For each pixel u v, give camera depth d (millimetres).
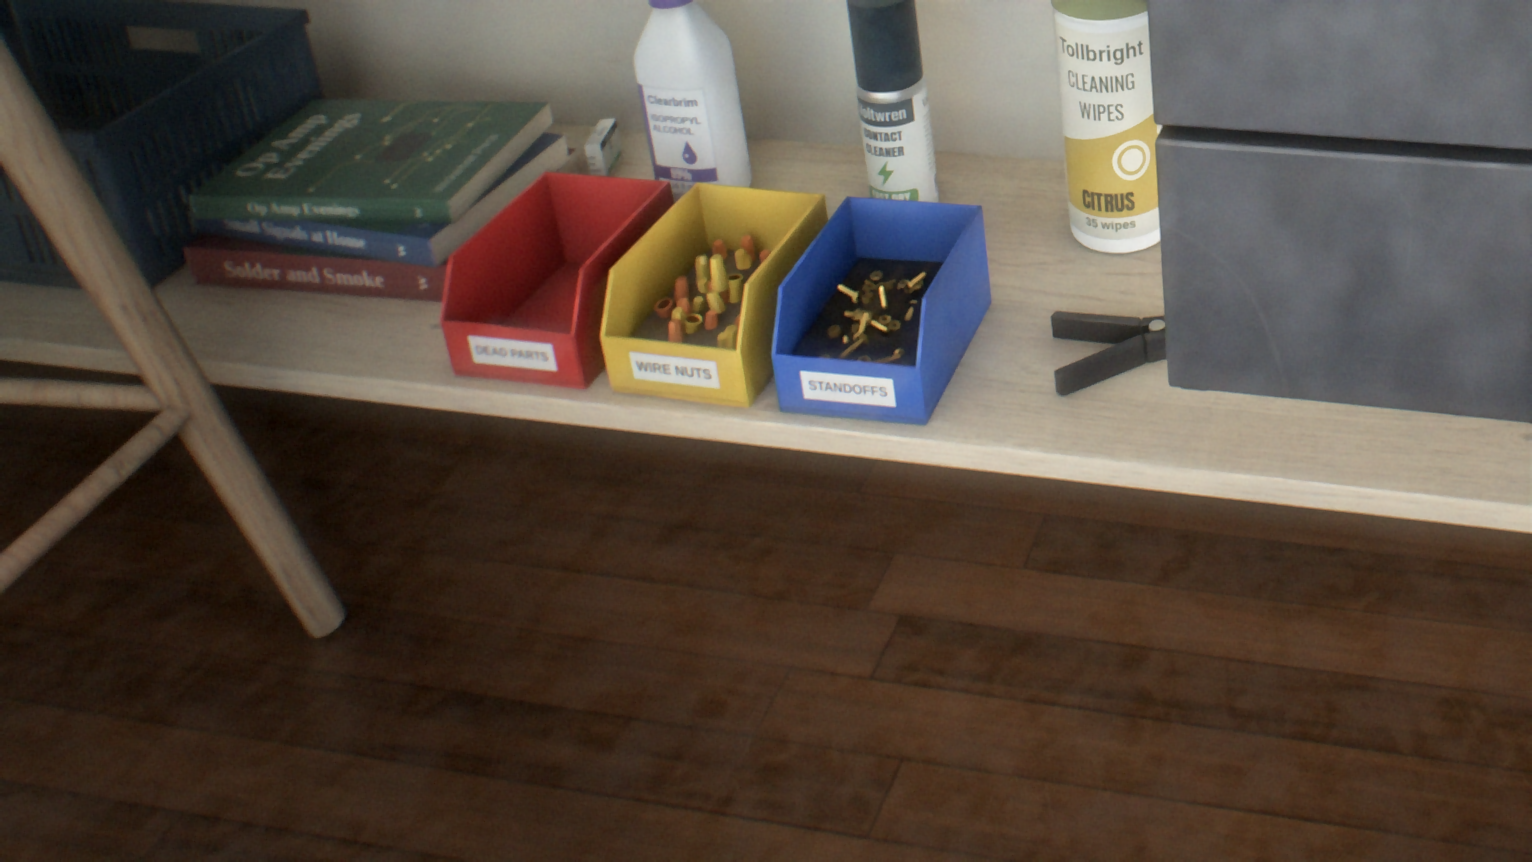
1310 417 1023
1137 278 1172
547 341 1064
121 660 1132
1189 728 1049
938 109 1387
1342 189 569
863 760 1035
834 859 970
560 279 1188
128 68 1395
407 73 1487
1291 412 1028
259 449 1337
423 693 1096
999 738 1047
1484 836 970
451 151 1227
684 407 1053
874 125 1217
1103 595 1157
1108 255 1200
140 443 1012
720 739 1053
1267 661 1097
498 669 1113
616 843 985
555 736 1060
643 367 1056
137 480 1307
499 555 1215
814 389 1032
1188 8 555
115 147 1164
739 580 1183
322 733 1069
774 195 1148
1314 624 1126
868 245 1147
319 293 1189
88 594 1192
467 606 1168
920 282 1111
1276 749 1032
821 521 1237
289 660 1127
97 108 1419
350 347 1126
